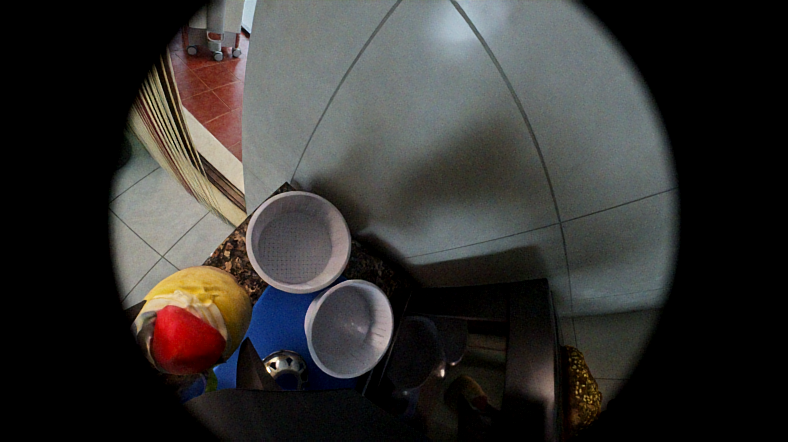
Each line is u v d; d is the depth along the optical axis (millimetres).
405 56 102
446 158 154
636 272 145
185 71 682
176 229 583
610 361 186
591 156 98
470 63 93
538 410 78
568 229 153
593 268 174
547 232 167
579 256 171
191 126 683
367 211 257
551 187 131
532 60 77
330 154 198
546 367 94
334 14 89
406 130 147
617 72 57
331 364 178
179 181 589
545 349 104
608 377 172
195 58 729
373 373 200
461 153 145
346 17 90
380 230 283
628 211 108
